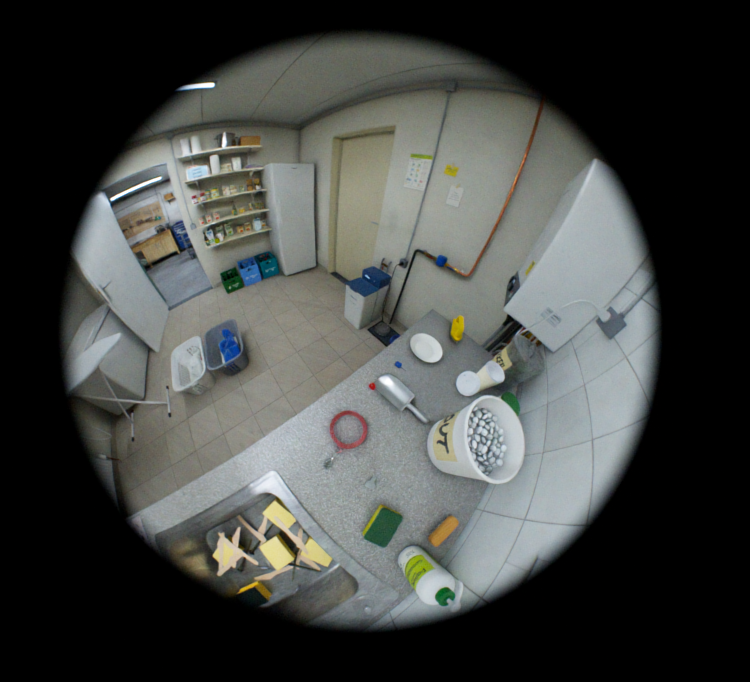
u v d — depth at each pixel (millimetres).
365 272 1633
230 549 157
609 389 124
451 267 1101
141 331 954
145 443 579
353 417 437
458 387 524
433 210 1014
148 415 745
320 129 1143
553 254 320
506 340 997
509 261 794
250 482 267
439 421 422
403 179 1019
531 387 470
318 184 1727
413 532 225
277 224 1788
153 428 700
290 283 2363
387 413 455
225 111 507
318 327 1830
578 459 117
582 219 183
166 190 1939
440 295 1364
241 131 911
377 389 492
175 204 2416
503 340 1057
